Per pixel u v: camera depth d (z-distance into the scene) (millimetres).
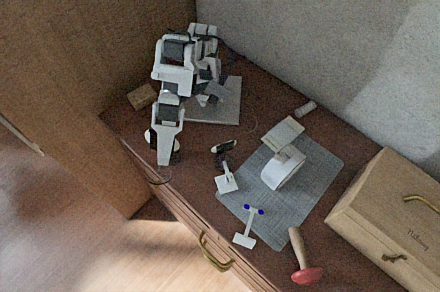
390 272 499
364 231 473
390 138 629
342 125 693
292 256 537
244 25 732
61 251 1327
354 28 514
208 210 585
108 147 916
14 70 511
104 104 779
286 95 742
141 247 1344
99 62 674
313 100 738
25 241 1346
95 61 662
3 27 444
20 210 1430
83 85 678
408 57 471
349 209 462
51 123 669
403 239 427
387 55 501
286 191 604
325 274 519
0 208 1432
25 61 519
